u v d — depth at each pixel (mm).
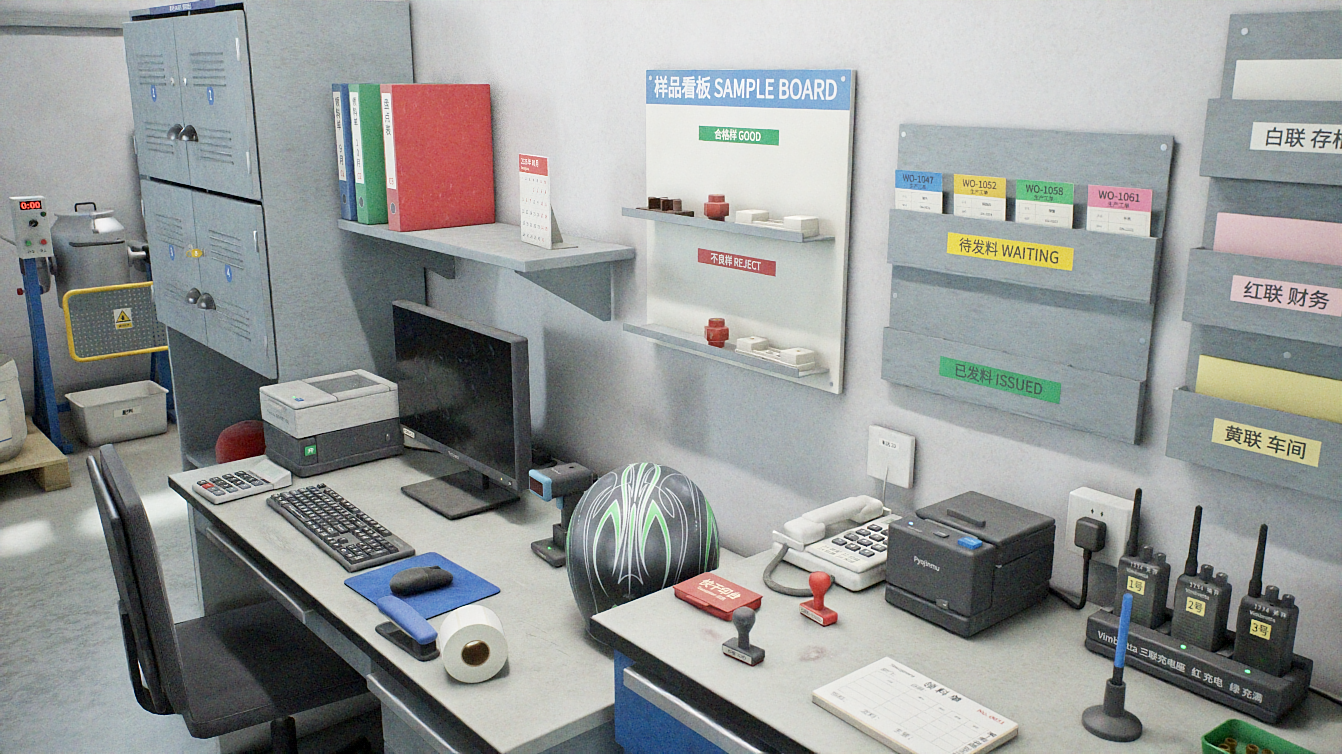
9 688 3075
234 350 2855
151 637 2061
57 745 2815
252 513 2324
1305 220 1265
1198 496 1430
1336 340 1241
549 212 2162
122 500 2019
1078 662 1404
